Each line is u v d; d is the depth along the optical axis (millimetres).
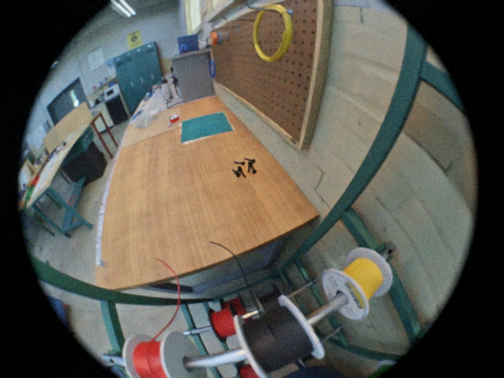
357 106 202
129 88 2783
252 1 243
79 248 1044
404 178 159
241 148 616
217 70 747
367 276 143
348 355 329
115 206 440
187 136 691
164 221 410
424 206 127
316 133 332
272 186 488
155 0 1304
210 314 403
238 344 716
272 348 96
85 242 1116
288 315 129
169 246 363
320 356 81
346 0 76
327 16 125
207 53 818
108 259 312
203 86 1010
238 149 612
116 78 2574
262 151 601
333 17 126
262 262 988
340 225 348
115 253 329
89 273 891
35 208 515
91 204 1490
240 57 448
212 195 470
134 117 955
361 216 273
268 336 108
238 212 431
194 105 980
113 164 600
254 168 540
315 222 458
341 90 216
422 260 125
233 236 385
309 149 378
